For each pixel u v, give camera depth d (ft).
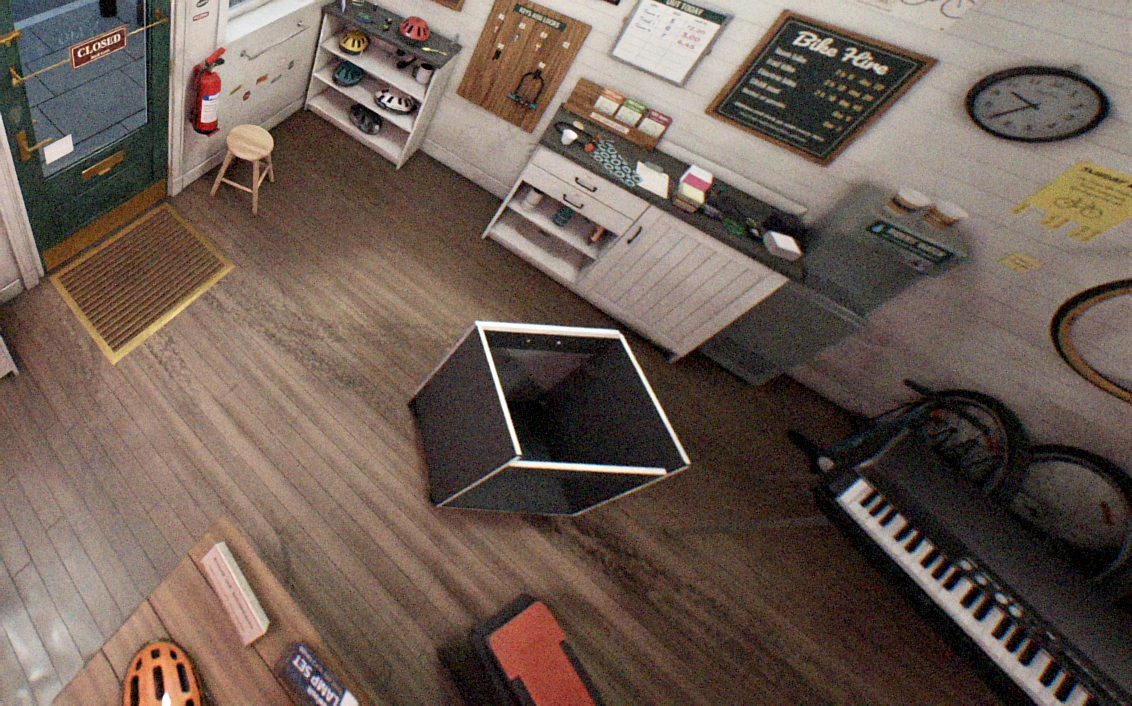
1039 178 4.677
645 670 4.608
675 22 7.109
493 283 8.896
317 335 8.099
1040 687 3.042
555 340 5.576
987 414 5.509
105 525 5.814
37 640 4.858
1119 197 4.258
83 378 7.378
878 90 5.538
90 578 5.353
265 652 3.502
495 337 5.653
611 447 5.226
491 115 10.216
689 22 6.964
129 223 9.926
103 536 5.715
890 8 5.255
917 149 5.424
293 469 6.425
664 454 4.544
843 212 5.925
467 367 5.653
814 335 6.198
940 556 3.767
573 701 3.592
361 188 10.876
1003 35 4.608
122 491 6.145
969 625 3.373
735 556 5.383
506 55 9.467
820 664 4.521
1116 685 2.890
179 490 6.184
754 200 6.901
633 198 7.192
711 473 6.169
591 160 7.622
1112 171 4.253
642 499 5.968
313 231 9.903
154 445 6.640
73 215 8.655
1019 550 3.598
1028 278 4.937
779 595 5.036
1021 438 4.635
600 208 7.647
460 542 5.685
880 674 4.409
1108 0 3.995
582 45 8.356
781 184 6.680
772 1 6.143
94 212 9.078
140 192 9.751
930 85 5.176
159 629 3.604
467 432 5.385
